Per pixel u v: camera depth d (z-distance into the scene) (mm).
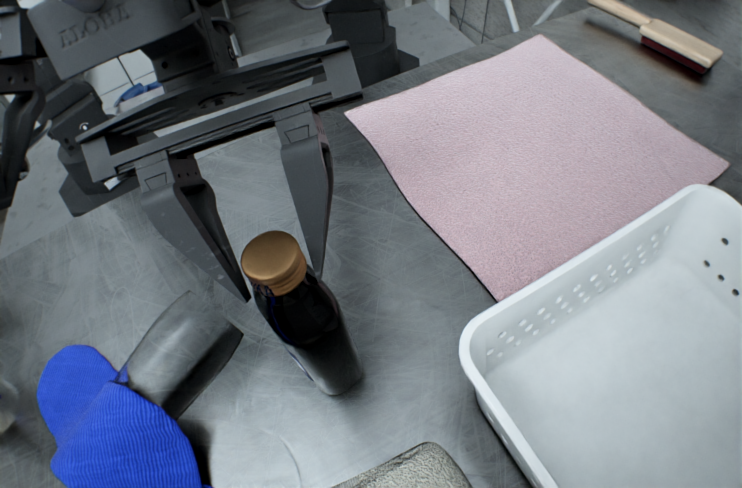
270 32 2474
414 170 432
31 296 394
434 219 394
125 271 401
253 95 245
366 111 495
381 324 344
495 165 428
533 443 278
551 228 377
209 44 185
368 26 709
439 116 480
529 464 204
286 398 316
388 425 298
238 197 442
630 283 338
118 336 359
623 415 281
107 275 400
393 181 433
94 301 383
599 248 272
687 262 337
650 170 406
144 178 212
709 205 298
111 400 265
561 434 279
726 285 308
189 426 308
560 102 477
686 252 333
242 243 406
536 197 399
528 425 285
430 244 385
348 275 374
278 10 2648
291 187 214
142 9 117
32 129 233
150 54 178
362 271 375
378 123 480
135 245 419
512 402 296
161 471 269
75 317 374
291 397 316
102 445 254
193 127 210
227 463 291
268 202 433
